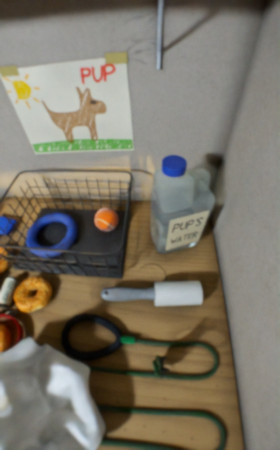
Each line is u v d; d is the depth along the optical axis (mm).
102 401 340
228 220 468
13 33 341
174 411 322
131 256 539
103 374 369
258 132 331
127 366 378
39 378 321
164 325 426
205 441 296
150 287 483
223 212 504
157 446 291
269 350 265
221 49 343
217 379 355
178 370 370
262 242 313
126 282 493
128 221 575
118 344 392
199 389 347
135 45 351
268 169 301
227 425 308
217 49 344
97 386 356
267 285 289
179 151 521
